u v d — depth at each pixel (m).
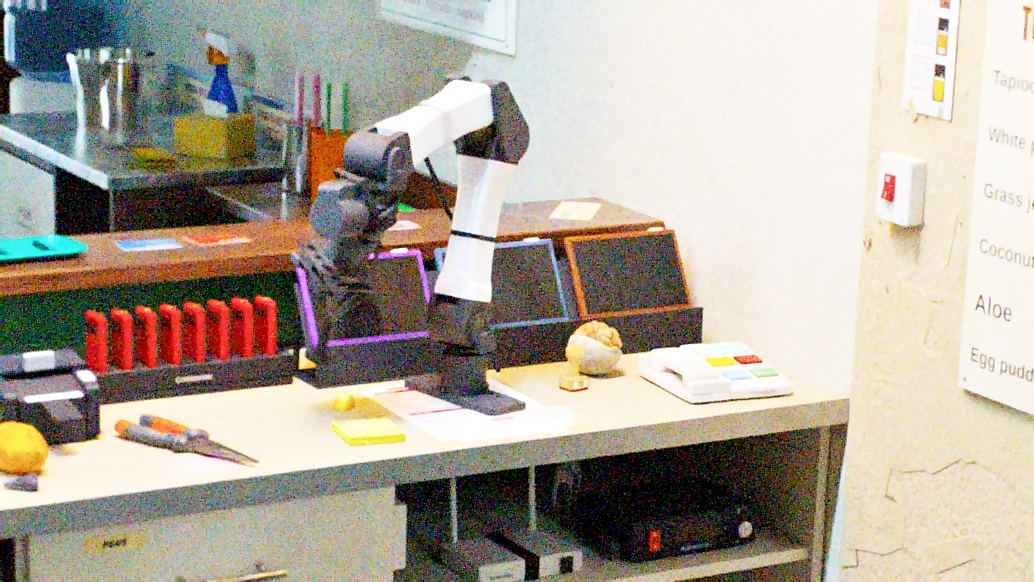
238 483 3.237
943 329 3.544
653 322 3.943
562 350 3.866
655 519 3.722
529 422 3.539
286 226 3.930
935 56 3.493
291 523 3.316
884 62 3.593
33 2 5.657
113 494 3.148
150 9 5.826
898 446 3.658
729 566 3.765
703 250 4.029
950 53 3.465
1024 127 3.339
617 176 4.220
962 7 3.439
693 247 4.052
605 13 4.197
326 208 3.316
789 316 3.853
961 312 3.507
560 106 4.349
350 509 3.358
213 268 3.700
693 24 3.984
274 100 5.270
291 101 5.247
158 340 3.774
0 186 5.554
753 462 3.938
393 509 3.394
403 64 4.814
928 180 3.539
